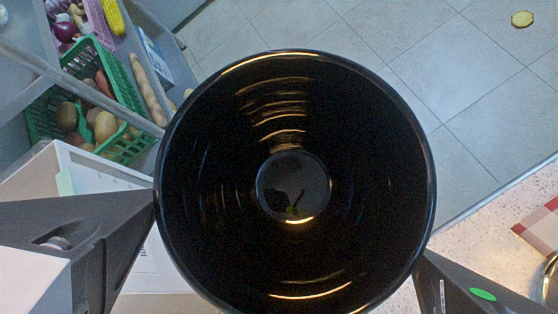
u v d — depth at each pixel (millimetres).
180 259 114
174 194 121
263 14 1617
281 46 1519
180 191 124
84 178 543
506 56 1162
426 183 113
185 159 126
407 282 313
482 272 295
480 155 1095
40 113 1142
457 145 1130
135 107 925
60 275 64
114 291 97
